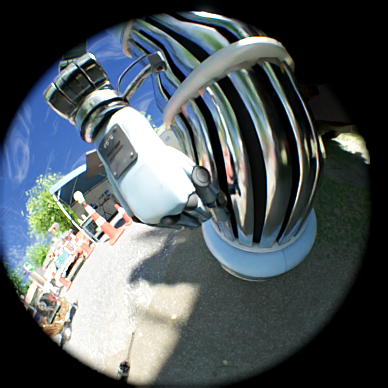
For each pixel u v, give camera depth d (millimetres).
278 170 60
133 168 58
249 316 116
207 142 106
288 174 55
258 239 163
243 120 70
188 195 67
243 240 166
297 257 85
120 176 62
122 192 69
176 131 157
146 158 56
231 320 135
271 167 63
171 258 537
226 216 93
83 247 1407
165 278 427
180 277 401
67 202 2150
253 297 171
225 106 62
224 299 224
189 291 316
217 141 112
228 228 179
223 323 136
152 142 56
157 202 67
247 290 208
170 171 61
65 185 1584
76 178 2328
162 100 99
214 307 211
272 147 54
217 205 88
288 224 89
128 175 61
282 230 110
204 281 332
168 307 270
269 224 102
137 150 54
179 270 441
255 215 130
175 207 68
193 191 71
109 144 51
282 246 116
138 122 50
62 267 985
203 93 62
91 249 1580
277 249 122
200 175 80
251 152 84
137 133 52
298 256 84
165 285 387
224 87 52
